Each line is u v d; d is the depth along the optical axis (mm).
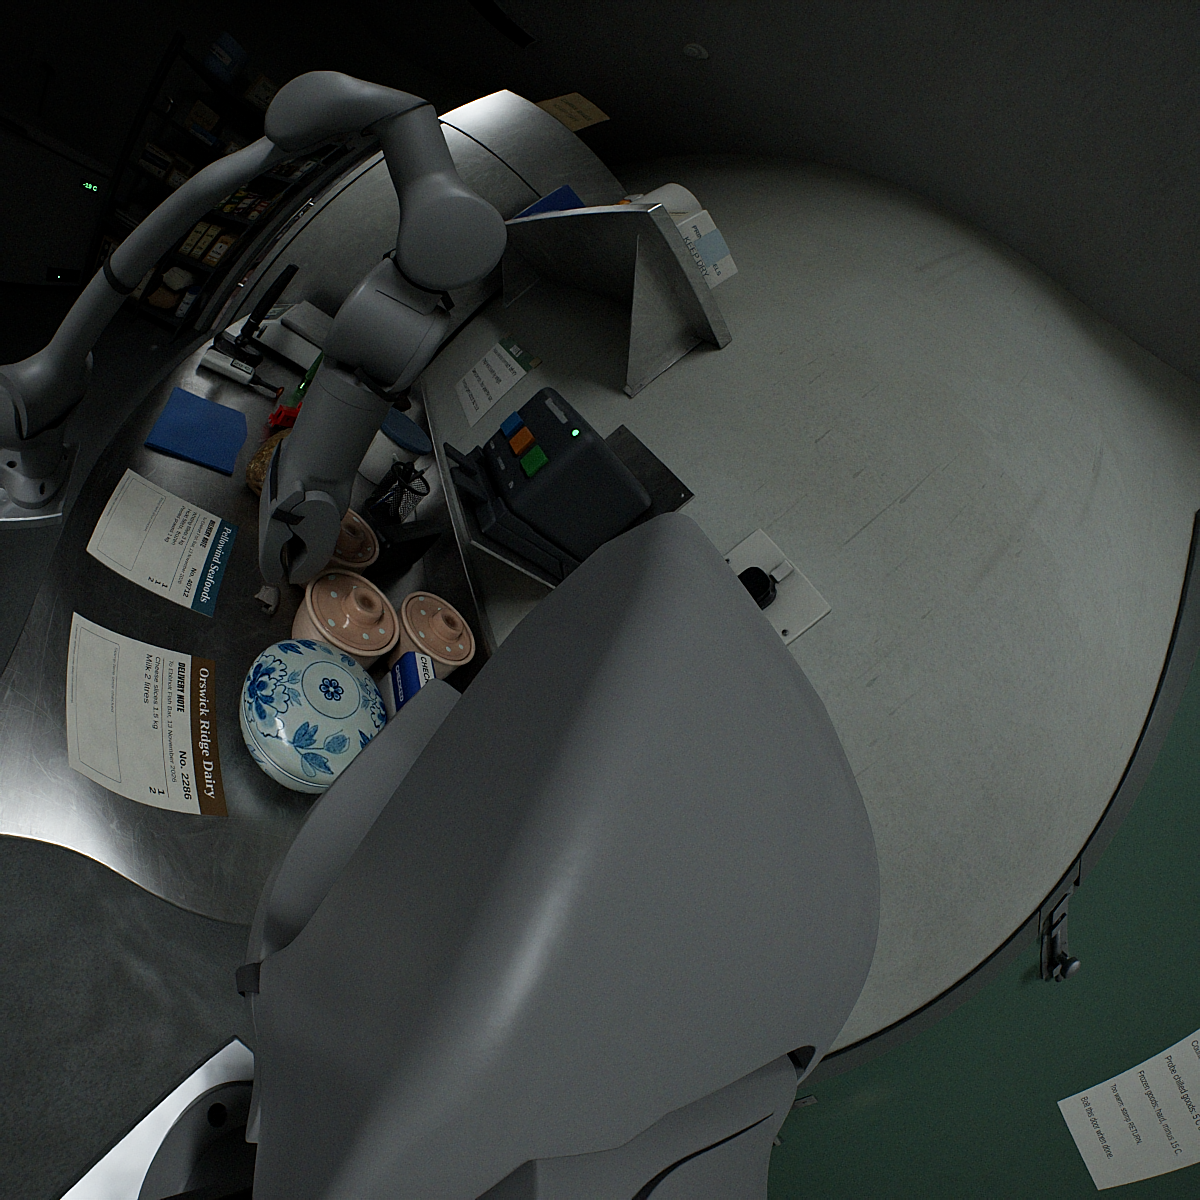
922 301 335
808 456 388
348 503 284
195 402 334
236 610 309
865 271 399
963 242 257
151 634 199
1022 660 217
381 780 69
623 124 956
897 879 226
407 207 130
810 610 337
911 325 343
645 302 459
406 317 186
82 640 93
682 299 461
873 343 372
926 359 326
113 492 164
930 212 303
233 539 343
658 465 489
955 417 297
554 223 519
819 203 496
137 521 208
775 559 369
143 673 175
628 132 1034
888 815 253
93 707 91
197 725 211
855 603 324
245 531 367
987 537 261
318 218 561
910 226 349
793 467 395
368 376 220
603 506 431
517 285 983
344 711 265
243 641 300
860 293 397
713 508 435
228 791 207
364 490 650
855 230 426
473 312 1213
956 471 290
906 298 351
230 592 311
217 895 134
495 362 887
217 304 1191
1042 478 221
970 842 198
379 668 446
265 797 235
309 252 658
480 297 1083
